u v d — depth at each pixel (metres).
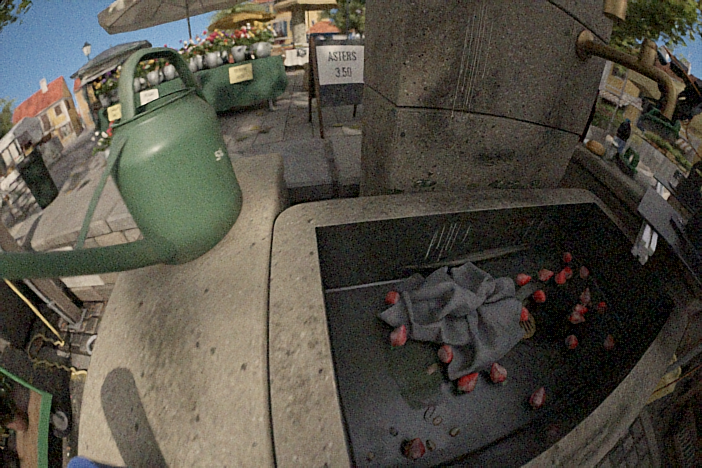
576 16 0.191
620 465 0.306
